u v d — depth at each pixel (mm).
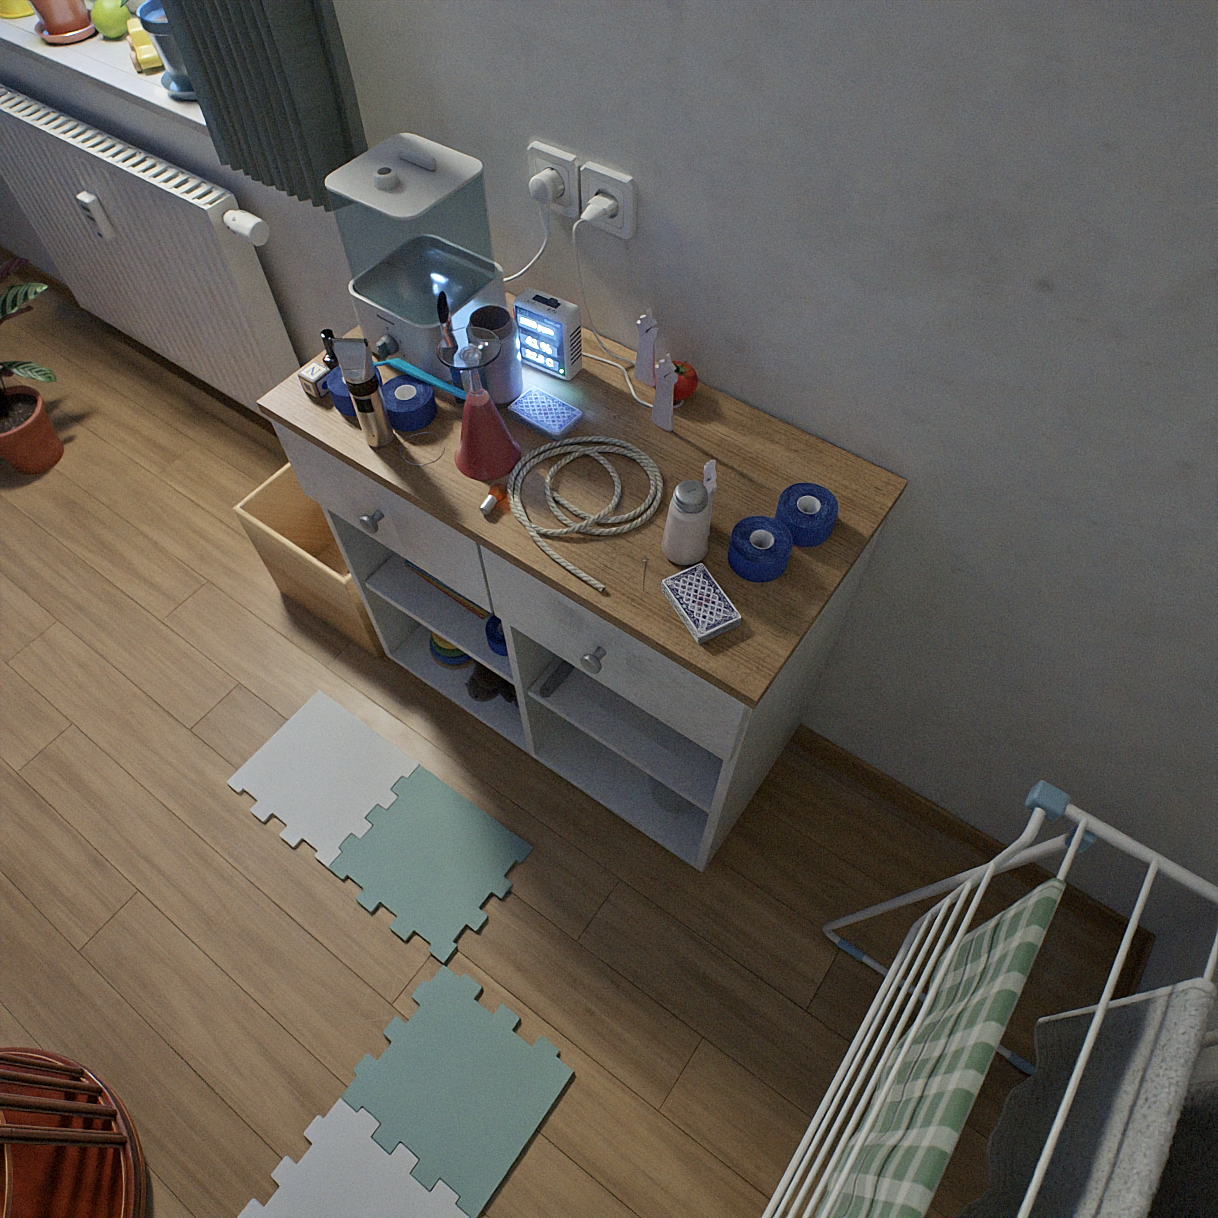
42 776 1735
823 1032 1468
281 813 1681
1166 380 823
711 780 1367
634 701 1140
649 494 1089
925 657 1348
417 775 1724
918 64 760
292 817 1676
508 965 1532
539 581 1055
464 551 1130
